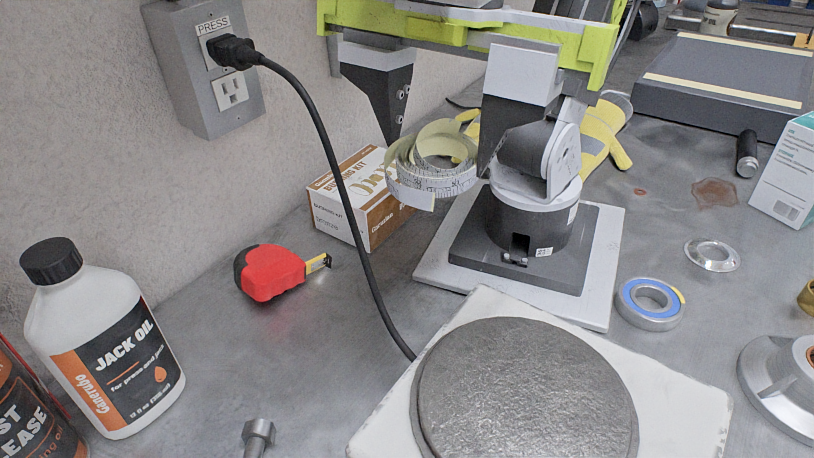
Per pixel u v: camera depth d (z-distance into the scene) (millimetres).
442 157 739
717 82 786
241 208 586
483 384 370
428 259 552
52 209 415
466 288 517
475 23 268
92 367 357
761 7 1148
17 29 354
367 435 355
